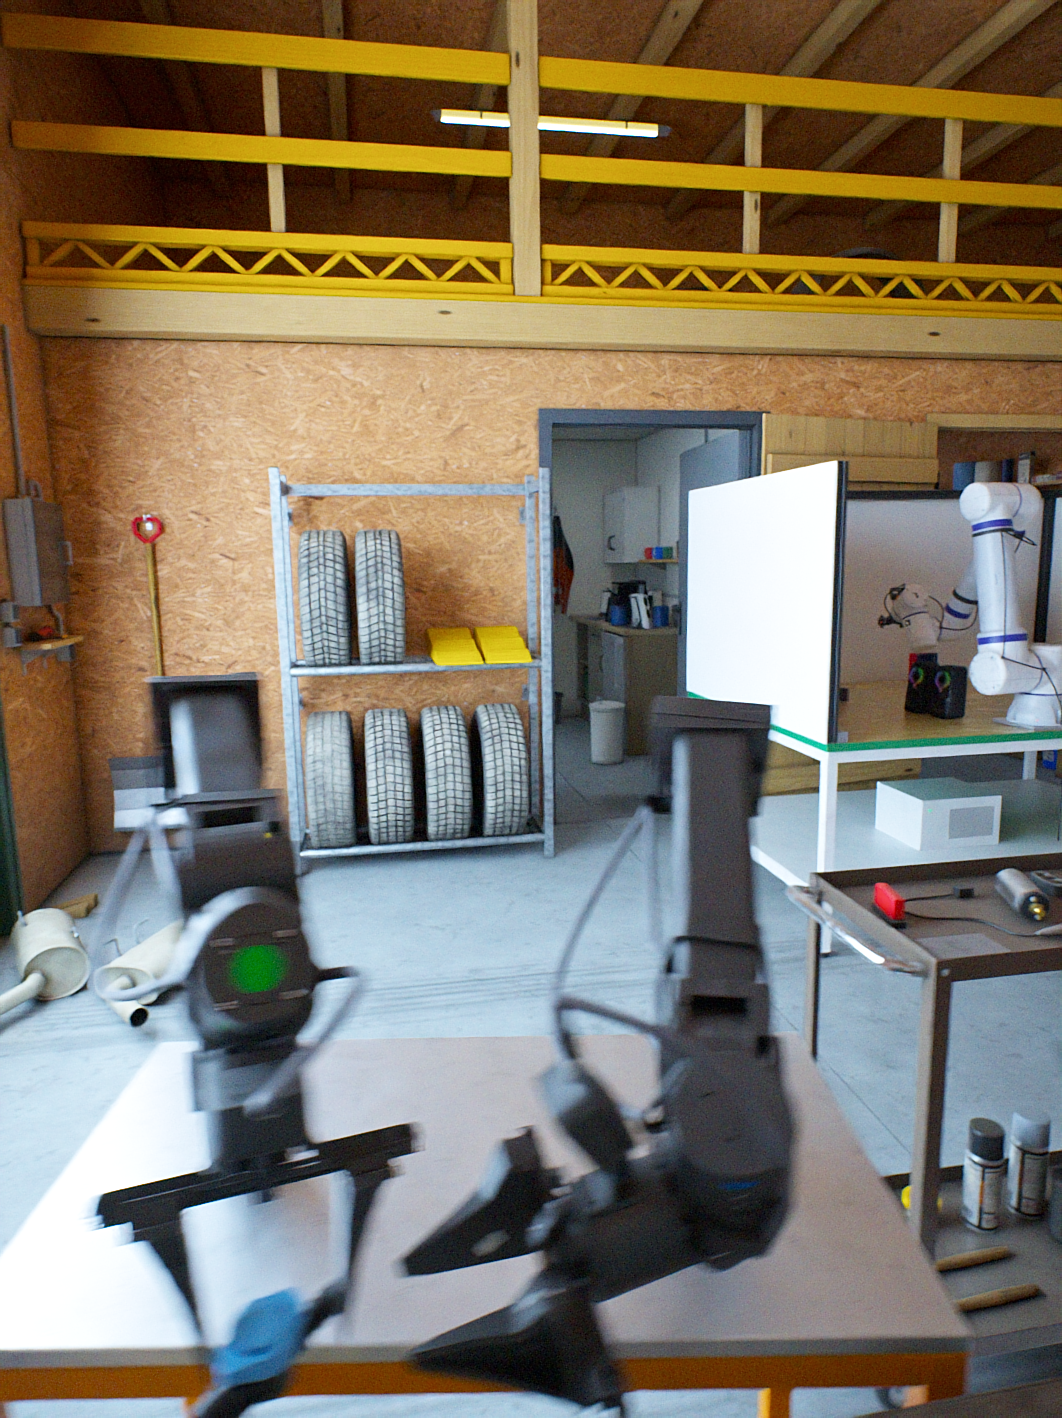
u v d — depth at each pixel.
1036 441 6.364
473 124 5.758
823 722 3.006
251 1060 0.487
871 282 7.849
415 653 4.497
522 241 4.143
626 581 7.871
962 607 3.486
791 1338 0.620
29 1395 0.627
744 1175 0.418
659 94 4.170
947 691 3.383
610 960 3.146
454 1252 0.499
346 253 4.061
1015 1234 1.683
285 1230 0.726
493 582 4.512
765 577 3.386
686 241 7.512
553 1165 0.798
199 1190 0.465
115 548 4.174
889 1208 0.739
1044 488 6.308
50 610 3.943
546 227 7.297
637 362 4.471
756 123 4.291
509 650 4.056
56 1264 0.694
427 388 4.312
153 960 2.905
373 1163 0.495
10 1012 2.848
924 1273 0.672
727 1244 0.452
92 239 3.859
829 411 4.686
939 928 1.491
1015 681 3.110
